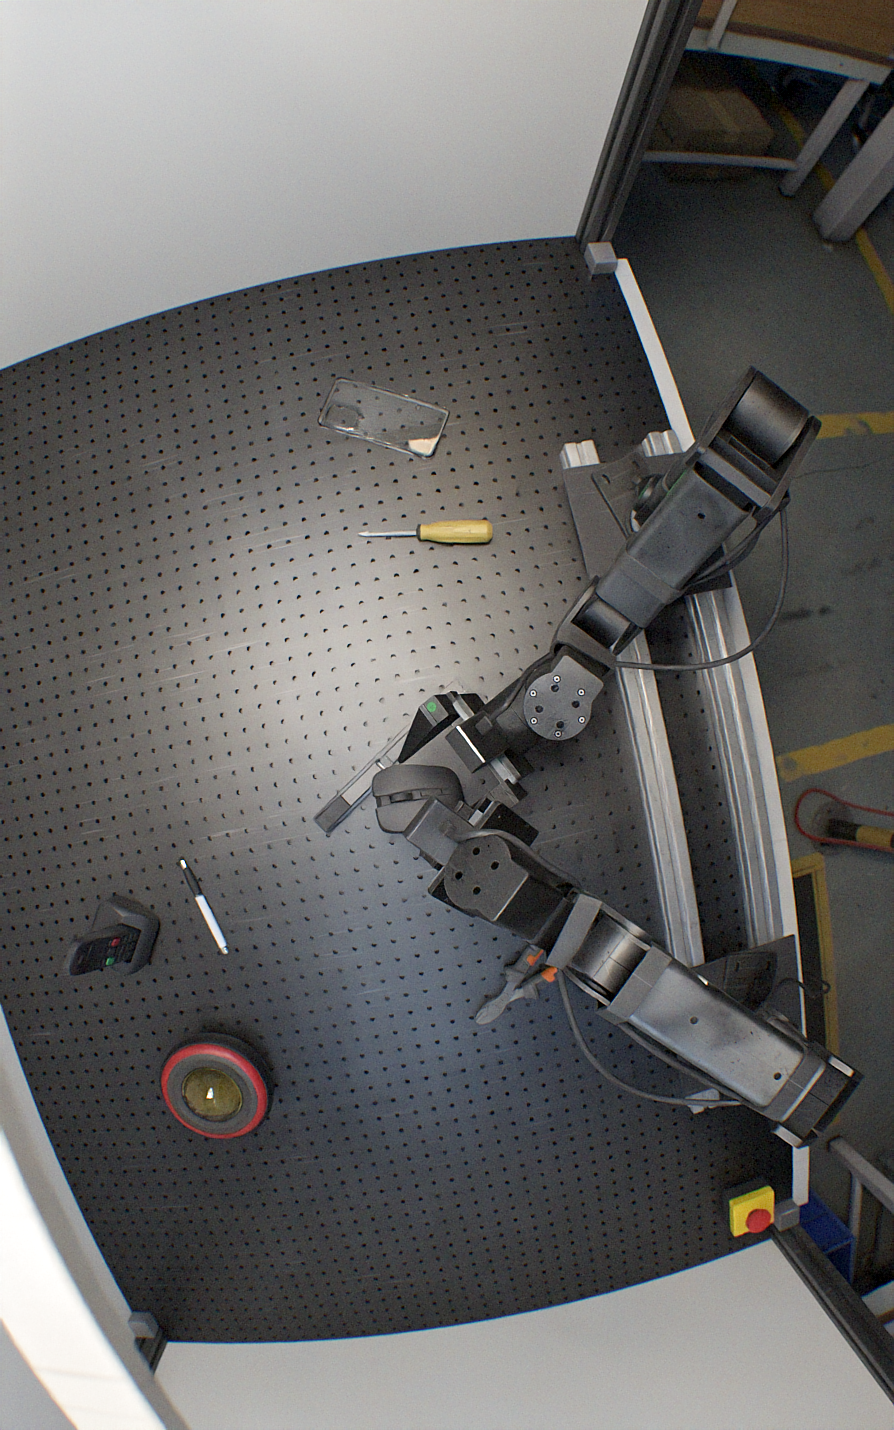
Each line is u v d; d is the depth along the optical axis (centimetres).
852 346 182.9
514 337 102.7
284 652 101.5
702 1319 84.7
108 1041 100.1
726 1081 54.5
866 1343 61.5
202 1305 98.8
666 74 60.5
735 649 97.6
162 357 102.6
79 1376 15.0
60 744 101.2
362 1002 100.3
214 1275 99.0
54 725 101.3
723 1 96.8
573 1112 99.9
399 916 100.6
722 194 184.2
